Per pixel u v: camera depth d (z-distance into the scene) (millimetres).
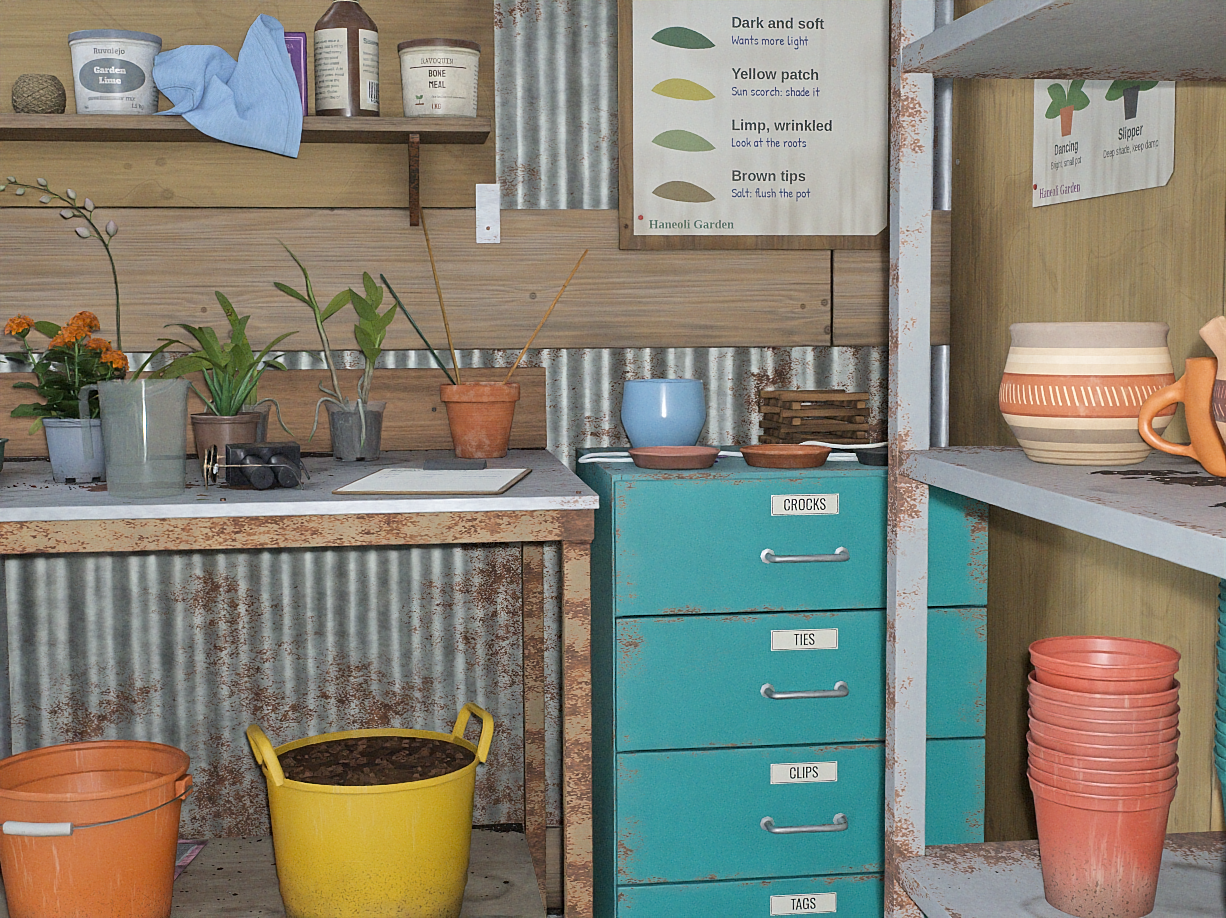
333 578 2936
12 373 2699
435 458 2644
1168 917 1444
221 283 2758
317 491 2165
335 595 2938
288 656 2937
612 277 2842
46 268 2719
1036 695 1450
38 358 2831
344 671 2944
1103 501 1145
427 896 2330
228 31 2725
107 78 2531
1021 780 2617
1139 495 1180
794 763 2414
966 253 2827
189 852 2726
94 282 2731
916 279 1564
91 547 2029
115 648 2897
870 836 2439
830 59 2849
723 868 2414
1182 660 2072
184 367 2580
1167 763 1427
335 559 2932
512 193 2913
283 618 2929
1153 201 2129
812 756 2417
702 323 2869
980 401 2772
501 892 2539
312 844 2294
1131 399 1367
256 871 2642
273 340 2627
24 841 2226
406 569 2947
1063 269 2419
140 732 2901
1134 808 1411
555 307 2834
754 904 2424
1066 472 1349
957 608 2429
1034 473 1343
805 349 3005
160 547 2040
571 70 2909
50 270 2720
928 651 2427
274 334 2776
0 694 2815
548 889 3018
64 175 2710
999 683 2706
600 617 2525
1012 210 2614
